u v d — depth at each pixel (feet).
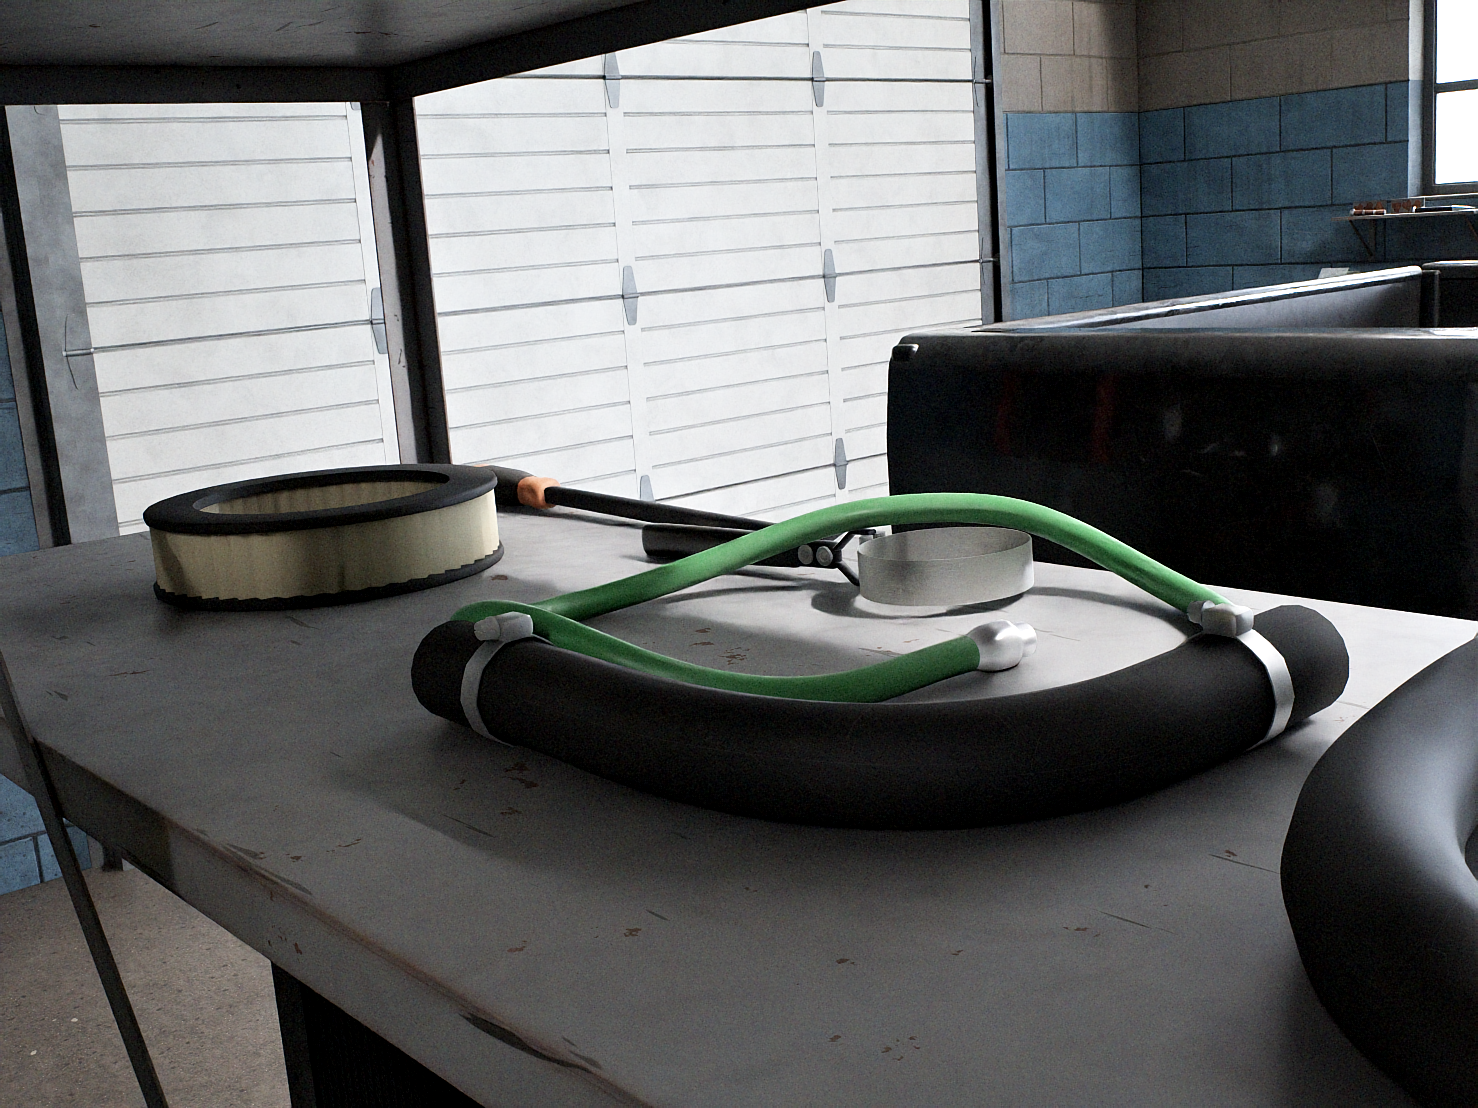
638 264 15.157
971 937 1.526
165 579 3.348
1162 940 1.490
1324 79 18.386
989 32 18.118
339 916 1.681
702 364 15.808
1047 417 7.504
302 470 13.125
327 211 13.020
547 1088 1.391
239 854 1.880
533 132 14.232
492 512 3.546
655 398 15.492
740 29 15.664
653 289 15.307
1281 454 6.597
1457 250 17.592
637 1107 1.282
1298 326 10.775
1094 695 1.796
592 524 3.925
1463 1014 1.081
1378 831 1.315
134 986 10.354
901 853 1.743
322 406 13.182
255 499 3.741
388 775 2.131
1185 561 7.052
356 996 1.670
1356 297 11.250
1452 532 6.097
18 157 11.309
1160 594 2.691
